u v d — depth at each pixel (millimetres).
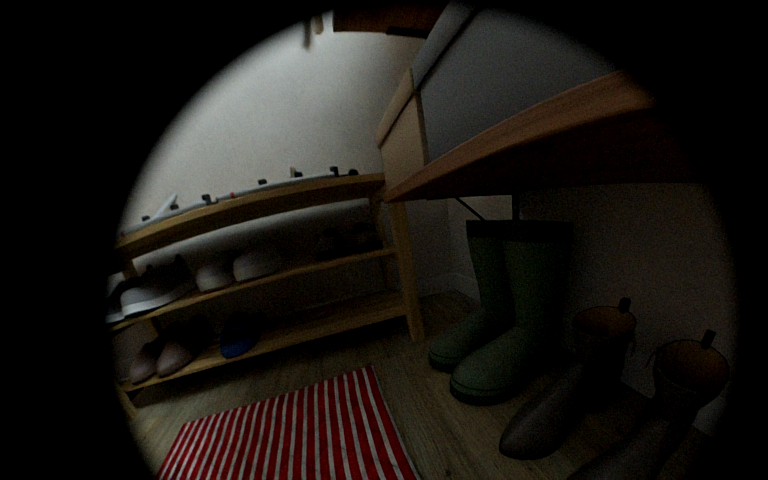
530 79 93
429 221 903
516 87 103
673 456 232
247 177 613
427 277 987
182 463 298
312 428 393
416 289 601
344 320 643
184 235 491
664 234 270
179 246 591
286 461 326
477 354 424
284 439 370
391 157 352
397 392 475
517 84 102
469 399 404
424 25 317
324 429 389
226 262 500
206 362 501
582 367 300
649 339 332
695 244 230
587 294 441
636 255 323
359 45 563
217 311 713
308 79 561
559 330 445
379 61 610
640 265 321
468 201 760
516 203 554
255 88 511
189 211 349
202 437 362
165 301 433
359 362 595
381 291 853
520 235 337
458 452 330
